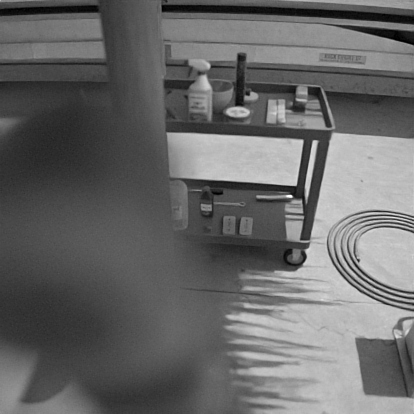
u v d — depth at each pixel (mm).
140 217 123
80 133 136
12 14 3591
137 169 137
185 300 146
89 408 205
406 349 1709
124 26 1105
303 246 2008
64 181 113
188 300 150
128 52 1152
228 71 4183
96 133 140
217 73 4211
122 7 1072
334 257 2169
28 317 124
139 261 123
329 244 2252
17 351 136
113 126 149
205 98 1655
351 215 2471
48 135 131
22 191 112
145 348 151
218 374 246
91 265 119
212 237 2043
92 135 138
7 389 627
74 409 1264
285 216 2228
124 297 127
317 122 1771
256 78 4194
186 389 204
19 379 665
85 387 190
